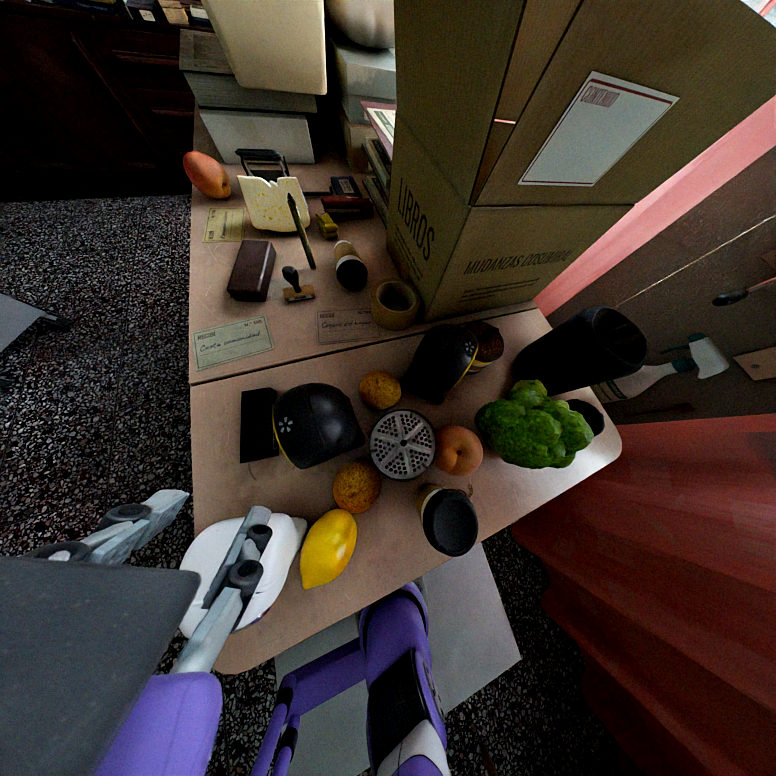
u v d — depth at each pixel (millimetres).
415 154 260
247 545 85
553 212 245
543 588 893
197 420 283
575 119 148
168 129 1138
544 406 245
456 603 392
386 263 458
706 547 332
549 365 323
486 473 323
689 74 141
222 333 335
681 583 436
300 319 369
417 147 252
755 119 222
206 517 246
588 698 730
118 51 886
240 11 314
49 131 1008
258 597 154
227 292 366
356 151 532
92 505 751
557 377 324
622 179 226
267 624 221
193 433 277
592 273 431
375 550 263
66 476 769
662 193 301
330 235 449
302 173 538
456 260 268
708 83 150
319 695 263
